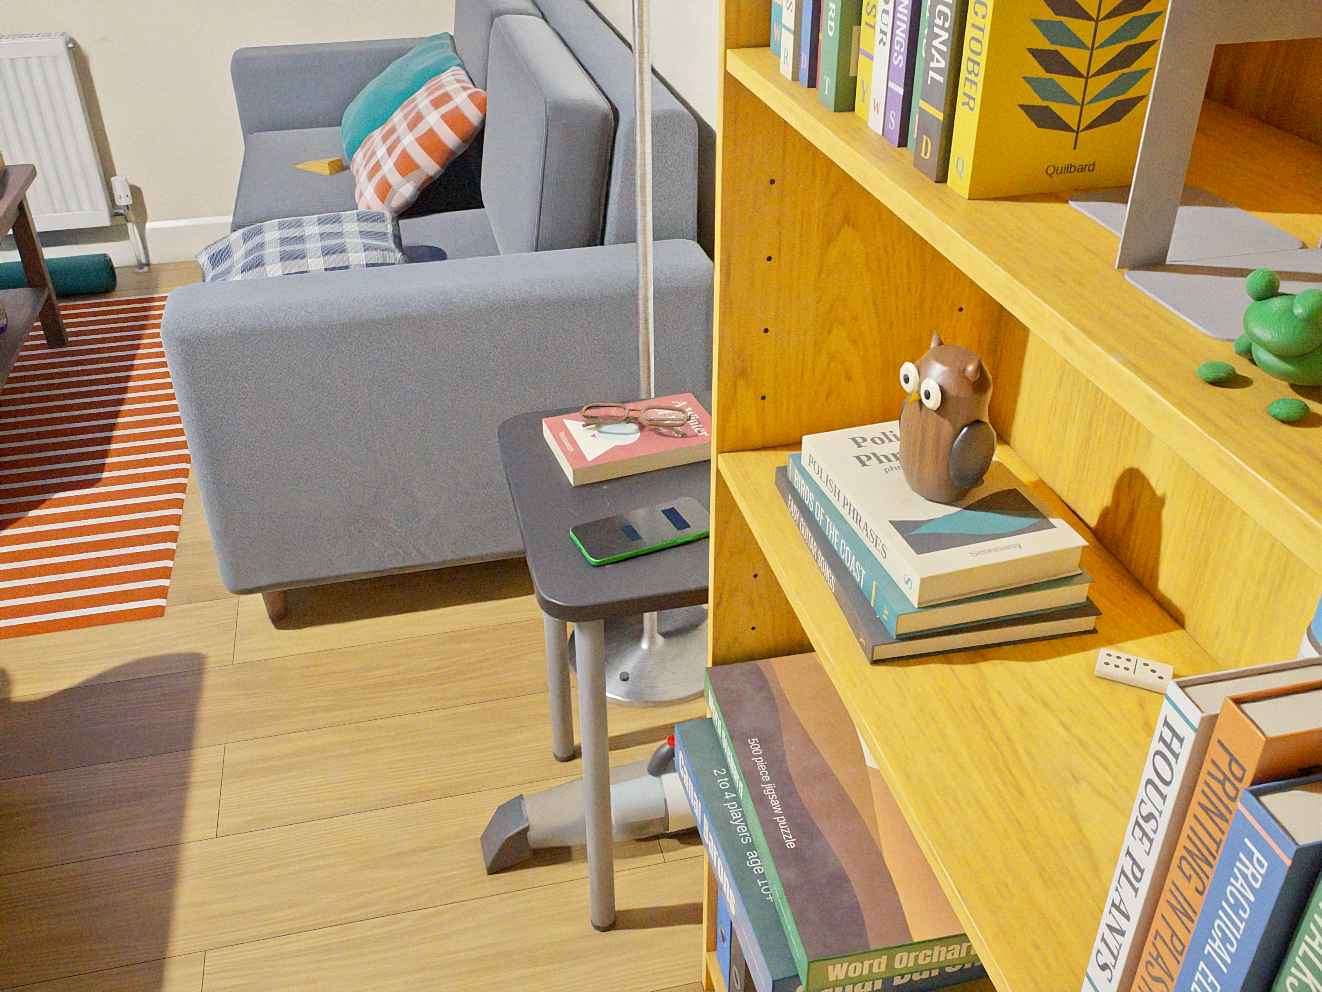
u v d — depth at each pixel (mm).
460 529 2025
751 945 994
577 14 2525
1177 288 509
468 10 2770
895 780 745
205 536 2331
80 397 2806
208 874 1645
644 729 1875
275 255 2104
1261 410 422
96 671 2001
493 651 2035
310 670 1998
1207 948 476
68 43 3114
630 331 1906
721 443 1074
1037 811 722
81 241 3435
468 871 1646
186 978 1509
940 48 606
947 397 833
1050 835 707
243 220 2596
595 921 1557
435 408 1898
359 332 1804
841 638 859
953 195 615
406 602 2151
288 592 2178
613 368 1933
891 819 1021
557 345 1889
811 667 1185
